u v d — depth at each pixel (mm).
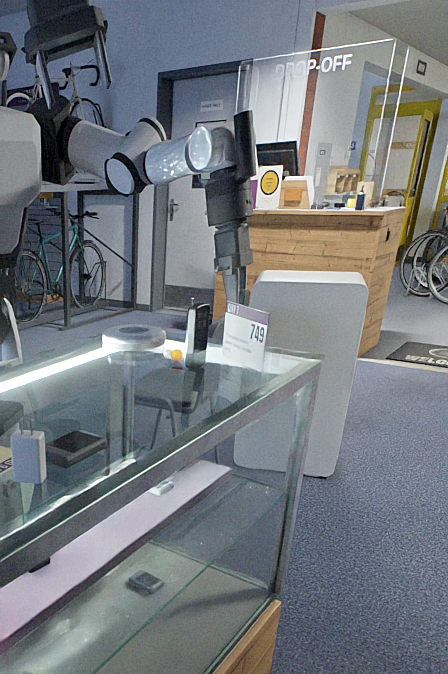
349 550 2466
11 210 1351
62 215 5792
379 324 5301
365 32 5879
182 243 6705
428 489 2925
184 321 6504
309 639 1998
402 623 2059
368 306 4873
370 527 2623
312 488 2963
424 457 3255
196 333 1063
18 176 1311
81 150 1347
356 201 4587
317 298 2700
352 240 4714
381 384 4401
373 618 2085
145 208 6608
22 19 6766
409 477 3045
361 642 1980
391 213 4647
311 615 2107
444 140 9577
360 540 2532
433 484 2971
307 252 4963
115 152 1263
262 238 5161
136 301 7094
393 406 3979
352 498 2862
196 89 6015
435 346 5302
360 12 5478
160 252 6807
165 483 1237
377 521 2667
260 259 5236
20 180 1319
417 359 4946
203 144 1066
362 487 2960
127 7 5954
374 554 2436
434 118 9733
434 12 5543
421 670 1862
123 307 7267
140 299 7070
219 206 1105
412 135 13110
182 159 1160
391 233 4811
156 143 1241
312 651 1948
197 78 5971
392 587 2239
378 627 2043
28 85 7024
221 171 1091
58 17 820
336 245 4802
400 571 2328
